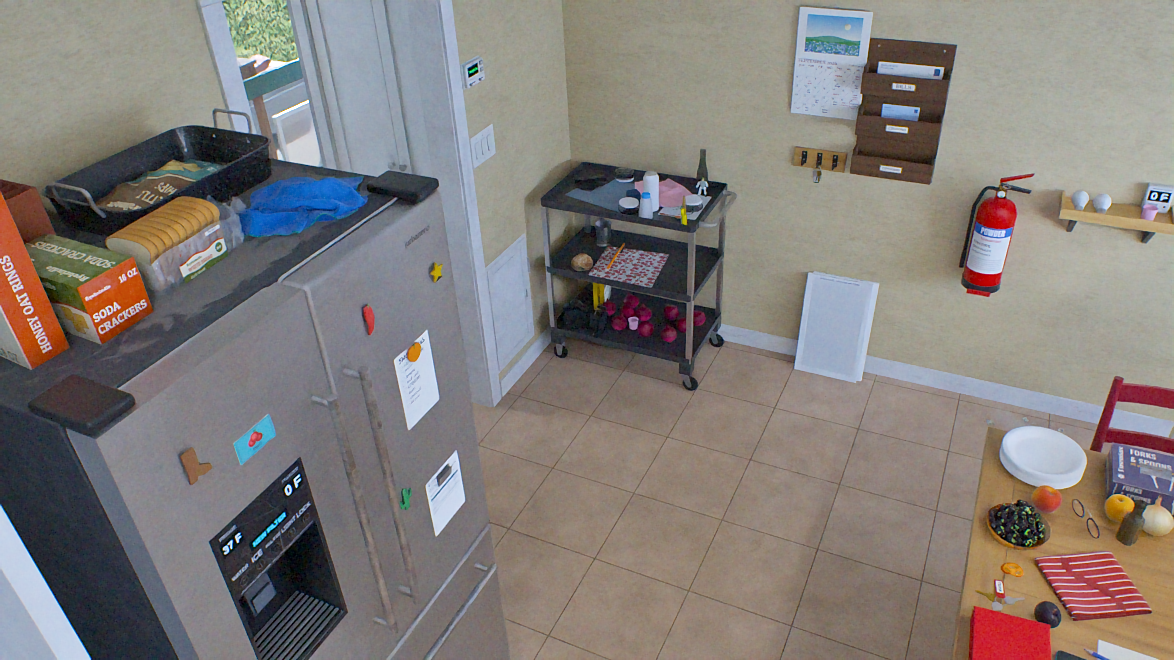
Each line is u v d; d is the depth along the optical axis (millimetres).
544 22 3762
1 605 1093
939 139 3420
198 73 2220
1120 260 3383
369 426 1858
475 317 3791
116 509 1352
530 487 3610
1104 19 2992
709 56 3692
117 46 2003
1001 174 3415
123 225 1723
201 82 2234
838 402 3971
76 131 1957
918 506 3418
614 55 3883
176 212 1619
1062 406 3793
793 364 4227
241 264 1666
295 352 1599
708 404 4004
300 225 1766
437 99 3267
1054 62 3130
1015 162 3368
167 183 1862
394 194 1875
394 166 3978
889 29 3320
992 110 3307
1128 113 3109
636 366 4274
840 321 4011
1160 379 3555
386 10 3560
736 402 4007
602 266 4084
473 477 2338
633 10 3734
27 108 1847
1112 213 3215
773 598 3087
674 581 3171
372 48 3683
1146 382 3587
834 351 4076
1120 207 3252
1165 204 3177
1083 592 2122
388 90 3763
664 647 2941
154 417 1340
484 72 3420
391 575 2064
